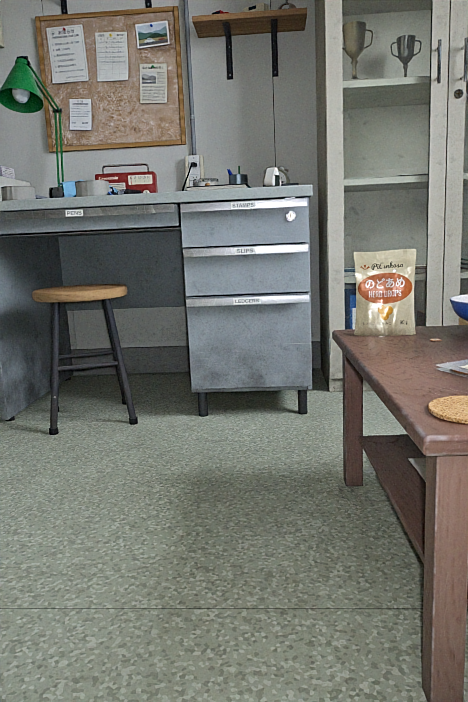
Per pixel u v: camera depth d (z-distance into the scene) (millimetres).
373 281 1201
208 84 2304
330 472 1408
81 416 1962
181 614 899
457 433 613
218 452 1574
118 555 1077
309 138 2319
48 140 2369
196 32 2208
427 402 728
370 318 1202
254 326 1783
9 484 1424
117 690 752
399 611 883
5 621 902
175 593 953
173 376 2480
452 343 1093
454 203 1949
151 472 1458
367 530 1126
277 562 1030
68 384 2423
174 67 2287
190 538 1127
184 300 2436
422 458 1143
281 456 1524
